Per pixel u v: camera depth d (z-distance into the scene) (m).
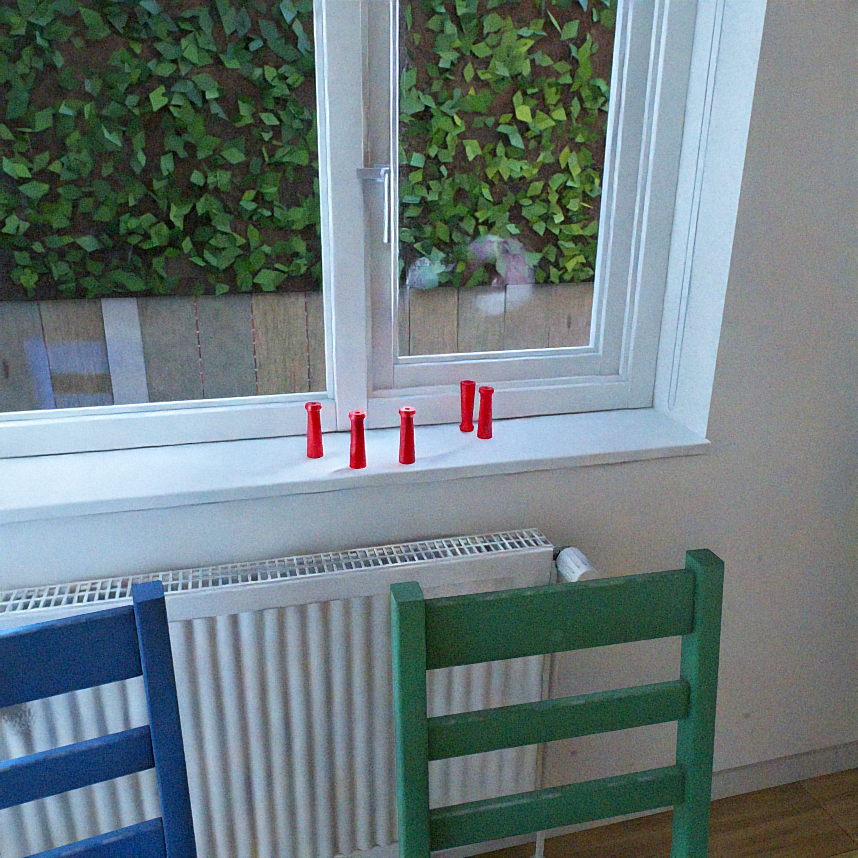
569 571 1.215
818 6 1.158
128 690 1.125
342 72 1.180
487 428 1.338
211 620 1.122
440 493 1.260
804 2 1.150
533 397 1.451
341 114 1.199
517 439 1.345
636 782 0.888
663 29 1.296
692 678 0.874
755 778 1.687
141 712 1.137
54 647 0.747
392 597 0.784
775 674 1.612
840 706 1.701
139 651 0.781
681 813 0.919
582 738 1.526
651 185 1.374
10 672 0.735
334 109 1.194
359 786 1.295
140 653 0.774
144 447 1.294
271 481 1.162
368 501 1.230
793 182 1.244
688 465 1.374
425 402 1.396
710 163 1.290
